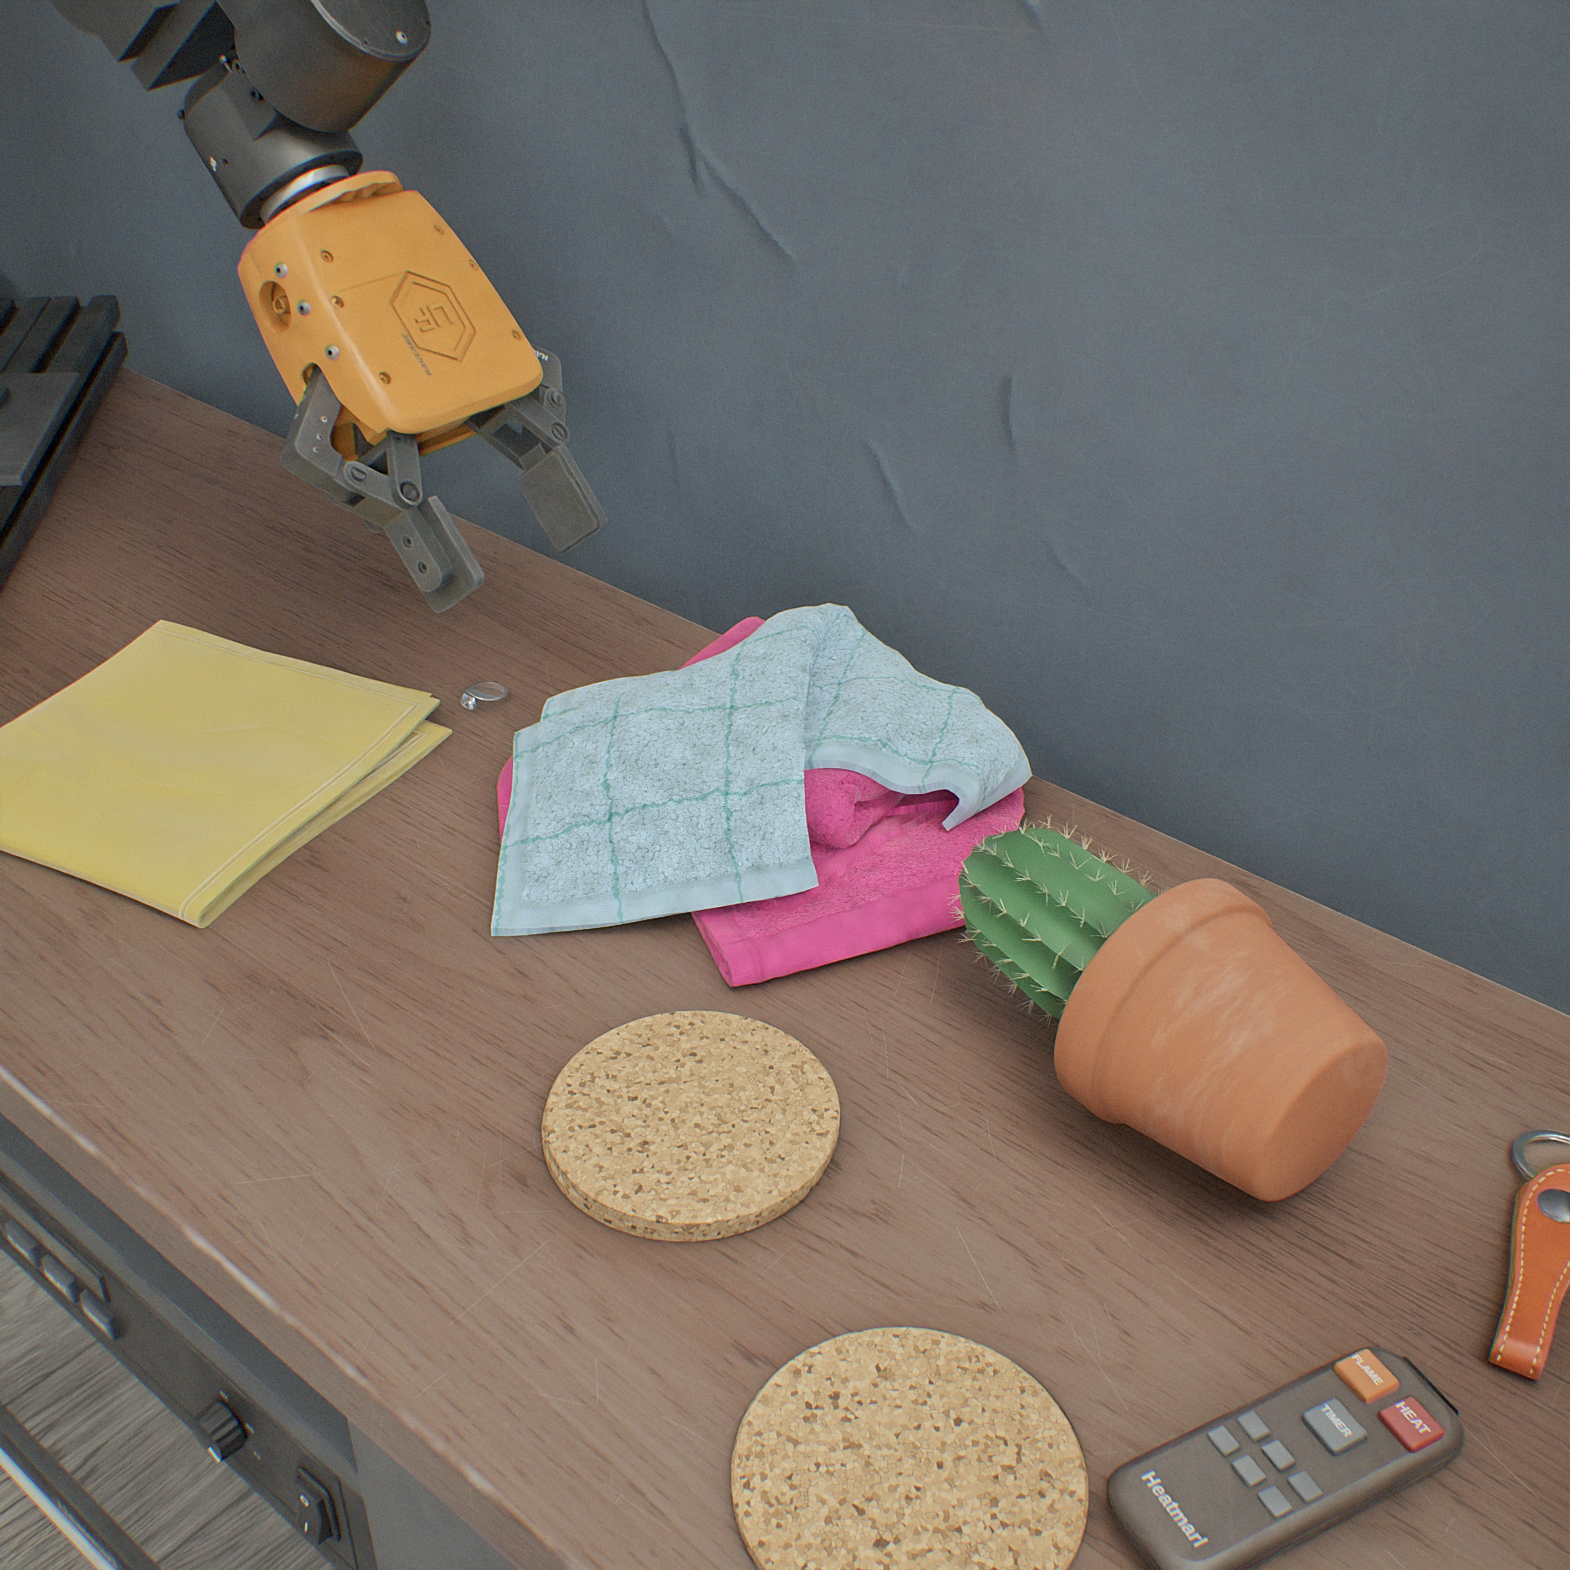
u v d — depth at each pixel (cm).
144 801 76.5
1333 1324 56.2
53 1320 110.3
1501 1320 54.9
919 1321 56.1
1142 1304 56.7
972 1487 50.7
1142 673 89.5
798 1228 59.1
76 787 77.3
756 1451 51.6
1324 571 80.4
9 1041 65.9
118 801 76.5
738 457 101.6
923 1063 65.4
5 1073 64.6
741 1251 58.3
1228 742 87.9
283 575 94.8
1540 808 78.5
